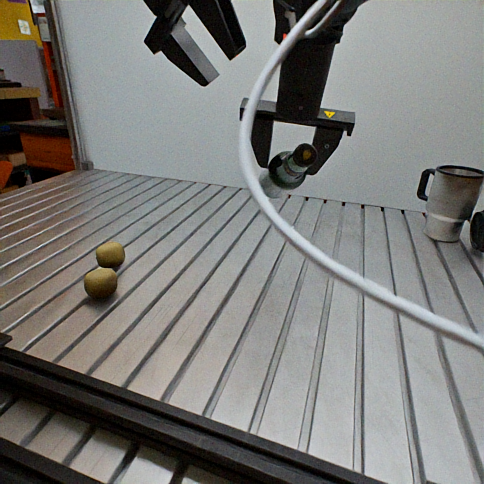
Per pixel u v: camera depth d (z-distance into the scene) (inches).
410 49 29.73
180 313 20.00
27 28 179.53
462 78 29.34
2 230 28.93
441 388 15.29
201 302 20.59
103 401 13.00
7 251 25.70
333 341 17.81
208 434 12.12
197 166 41.40
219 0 14.44
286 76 15.29
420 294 21.76
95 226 30.05
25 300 20.39
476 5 27.30
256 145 18.95
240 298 21.03
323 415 13.95
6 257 24.89
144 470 11.92
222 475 11.62
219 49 35.10
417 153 32.75
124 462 12.41
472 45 28.29
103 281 19.84
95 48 39.74
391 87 31.32
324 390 15.05
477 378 15.86
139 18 36.62
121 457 12.30
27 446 12.64
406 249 27.31
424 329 18.78
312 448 12.72
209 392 14.84
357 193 36.21
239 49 14.98
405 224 33.01
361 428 13.97
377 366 16.34
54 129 55.69
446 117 30.82
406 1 28.57
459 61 28.96
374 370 16.12
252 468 10.94
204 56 16.90
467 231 30.69
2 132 98.01
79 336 17.83
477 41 28.10
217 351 17.03
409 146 32.74
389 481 11.80
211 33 14.75
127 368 15.93
